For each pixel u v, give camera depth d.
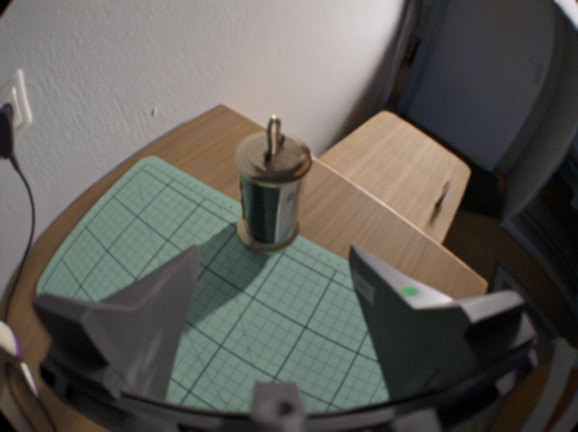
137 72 0.242
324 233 0.263
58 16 0.084
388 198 0.564
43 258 0.196
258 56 0.390
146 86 0.266
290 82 0.510
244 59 0.371
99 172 0.278
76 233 0.221
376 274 0.097
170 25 0.230
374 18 0.580
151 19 0.203
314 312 0.213
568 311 0.979
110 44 0.183
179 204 0.259
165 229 0.241
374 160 0.631
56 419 0.077
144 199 0.258
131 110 0.270
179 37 0.254
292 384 0.052
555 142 0.858
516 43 0.850
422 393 0.054
